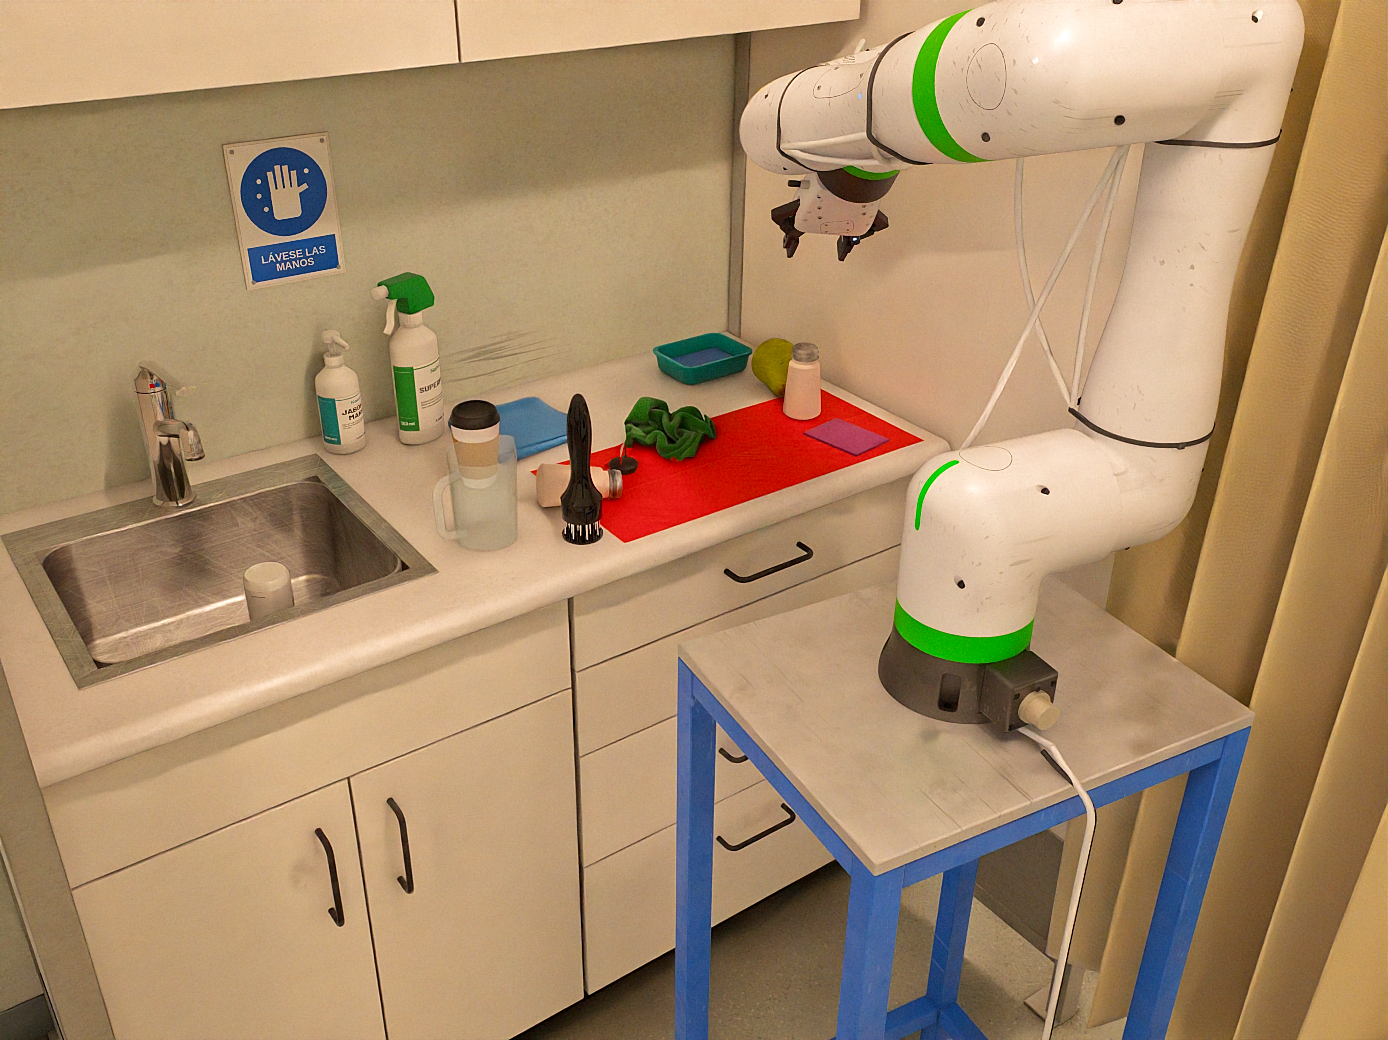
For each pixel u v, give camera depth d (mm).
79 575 1605
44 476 1659
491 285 1927
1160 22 976
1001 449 1203
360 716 1477
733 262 2165
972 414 1813
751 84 2005
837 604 1432
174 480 1644
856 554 1891
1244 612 1444
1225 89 1030
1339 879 1449
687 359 2078
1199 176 1084
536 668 1608
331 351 1750
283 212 1694
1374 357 1191
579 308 2037
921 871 1124
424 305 1766
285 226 1703
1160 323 1156
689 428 1850
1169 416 1185
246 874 1475
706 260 2148
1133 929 1663
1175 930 1396
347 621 1440
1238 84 1032
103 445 1687
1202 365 1169
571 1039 1999
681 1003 1611
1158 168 1107
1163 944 1418
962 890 1773
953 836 1120
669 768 1840
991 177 1666
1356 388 1200
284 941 1549
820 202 1596
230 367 1743
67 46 1211
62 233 1555
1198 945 1561
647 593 1669
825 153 1290
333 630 1425
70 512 1652
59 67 1214
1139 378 1180
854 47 1802
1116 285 1556
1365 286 1273
